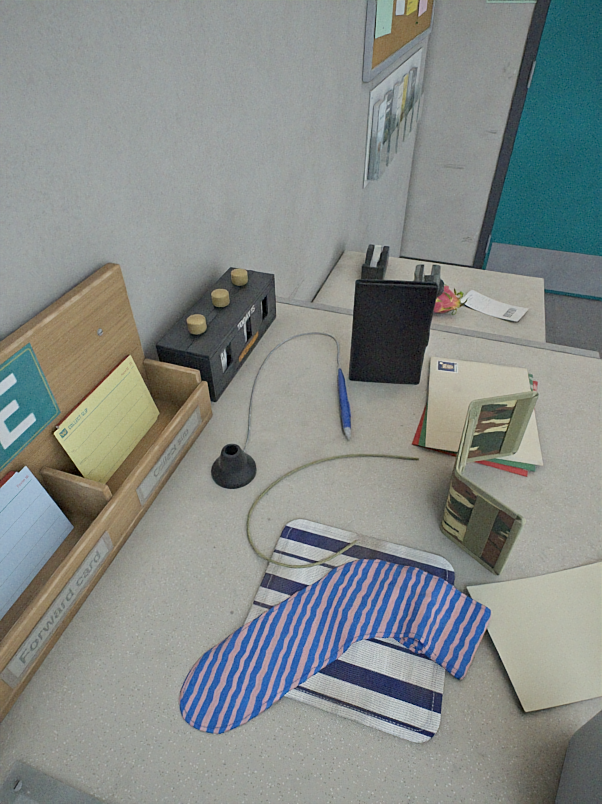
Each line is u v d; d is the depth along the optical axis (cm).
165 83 57.9
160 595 46.9
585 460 58.9
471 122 247.0
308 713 39.5
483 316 130.2
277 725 38.9
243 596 46.7
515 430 54.9
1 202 41.2
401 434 62.3
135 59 52.4
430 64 237.5
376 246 144.9
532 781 36.2
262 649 42.5
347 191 148.9
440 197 274.0
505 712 39.5
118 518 48.8
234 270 73.8
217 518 53.2
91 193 50.5
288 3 84.0
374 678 41.0
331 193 133.1
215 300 68.9
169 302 68.7
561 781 35.2
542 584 47.4
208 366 62.9
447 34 228.3
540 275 281.8
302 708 39.8
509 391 67.0
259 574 48.4
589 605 45.8
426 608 43.6
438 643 42.4
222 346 64.8
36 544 47.0
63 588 42.9
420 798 35.5
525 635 43.6
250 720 39.2
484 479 56.9
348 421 62.6
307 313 83.4
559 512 53.5
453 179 266.1
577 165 243.0
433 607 43.8
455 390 67.2
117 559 49.7
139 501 51.9
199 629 44.5
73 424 50.9
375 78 151.8
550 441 61.2
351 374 69.4
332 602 45.2
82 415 51.9
